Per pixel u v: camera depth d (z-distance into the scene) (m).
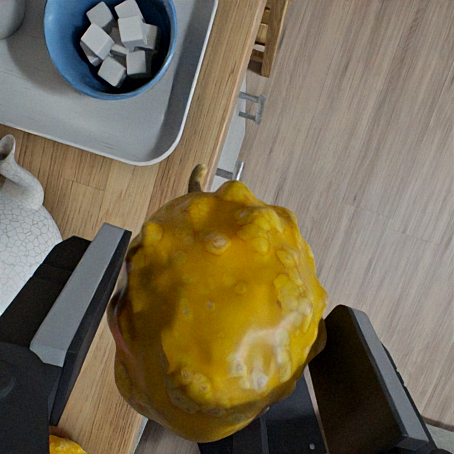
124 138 0.283
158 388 0.069
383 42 1.085
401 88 1.103
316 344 0.088
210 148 0.287
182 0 0.266
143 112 0.280
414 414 0.067
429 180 1.142
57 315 0.051
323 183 1.162
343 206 1.170
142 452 1.358
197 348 0.066
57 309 0.052
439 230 1.165
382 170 1.145
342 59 1.099
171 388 0.066
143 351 0.072
